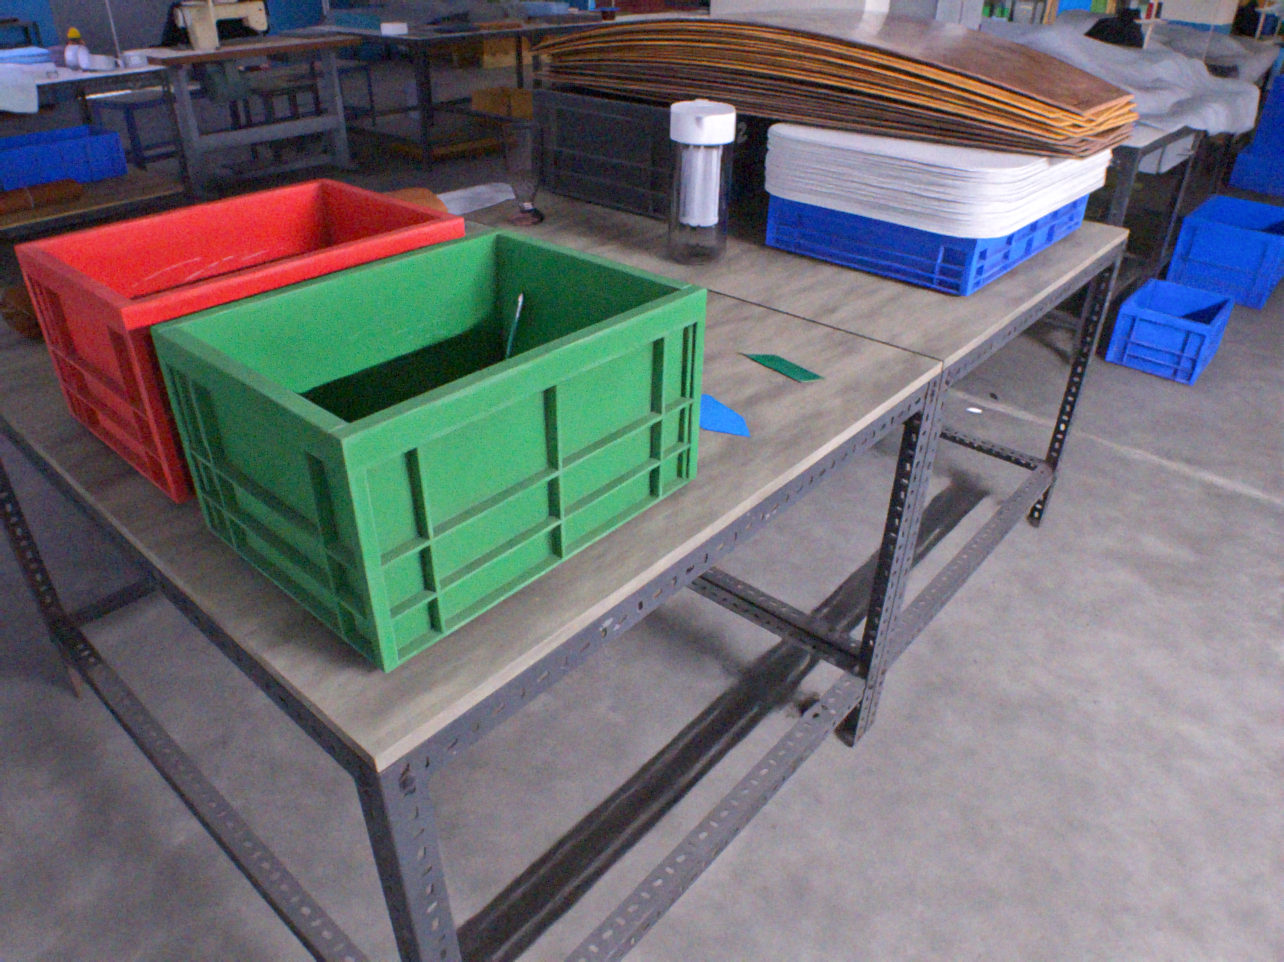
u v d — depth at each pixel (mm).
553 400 739
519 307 992
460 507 714
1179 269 3781
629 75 1785
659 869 1218
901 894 1371
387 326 921
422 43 5064
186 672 1758
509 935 1307
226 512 803
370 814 693
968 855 1431
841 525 2237
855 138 1503
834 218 1554
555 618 771
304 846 1427
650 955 1284
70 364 983
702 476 973
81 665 1530
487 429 705
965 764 1593
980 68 1432
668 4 7200
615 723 1669
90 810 1470
